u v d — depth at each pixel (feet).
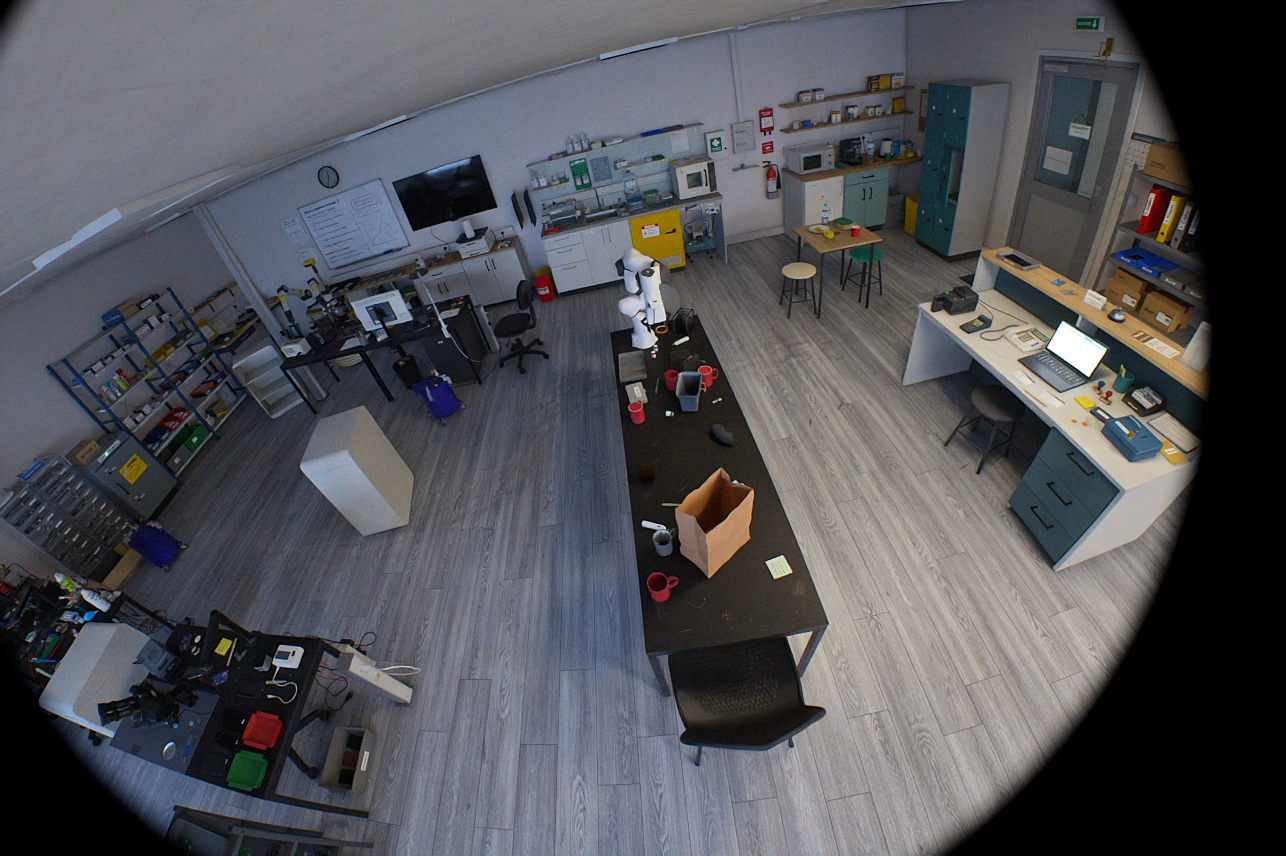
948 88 10.752
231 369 18.754
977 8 9.886
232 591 9.280
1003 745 3.753
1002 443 6.857
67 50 0.610
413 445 12.606
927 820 3.473
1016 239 11.153
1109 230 7.888
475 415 13.087
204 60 1.076
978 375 8.818
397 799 5.184
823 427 9.274
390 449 10.560
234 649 5.527
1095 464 4.356
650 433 7.483
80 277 12.338
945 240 12.781
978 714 4.178
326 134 6.775
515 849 4.441
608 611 7.240
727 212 17.863
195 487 13.431
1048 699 3.903
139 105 1.156
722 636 4.460
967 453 7.492
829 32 13.670
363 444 9.289
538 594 7.844
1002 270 7.539
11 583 7.297
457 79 5.317
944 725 4.257
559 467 10.500
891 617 5.705
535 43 3.875
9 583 7.306
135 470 11.920
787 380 10.842
